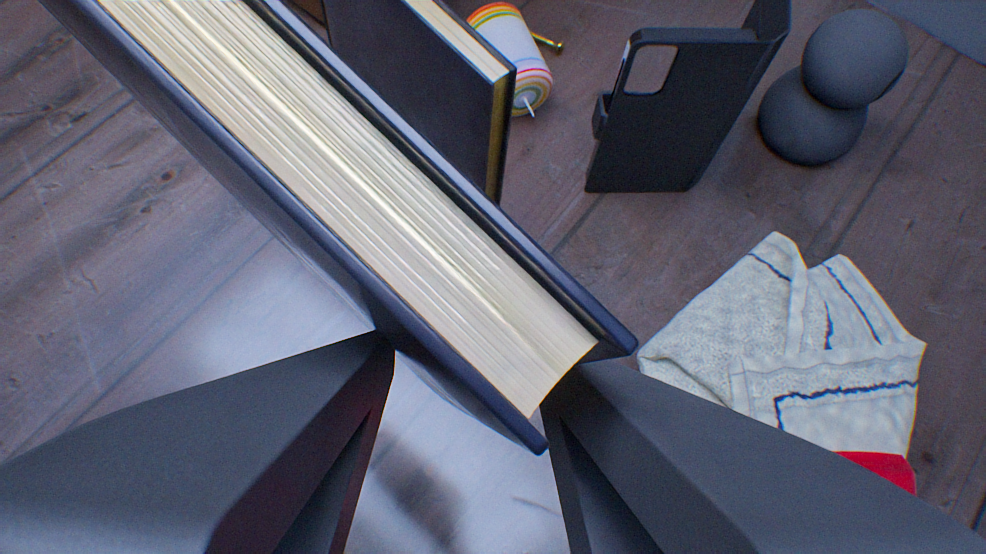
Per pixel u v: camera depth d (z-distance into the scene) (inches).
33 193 20.25
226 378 3.19
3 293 18.90
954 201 22.10
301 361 3.62
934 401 19.20
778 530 2.11
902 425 17.10
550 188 21.38
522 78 20.61
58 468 2.11
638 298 19.99
